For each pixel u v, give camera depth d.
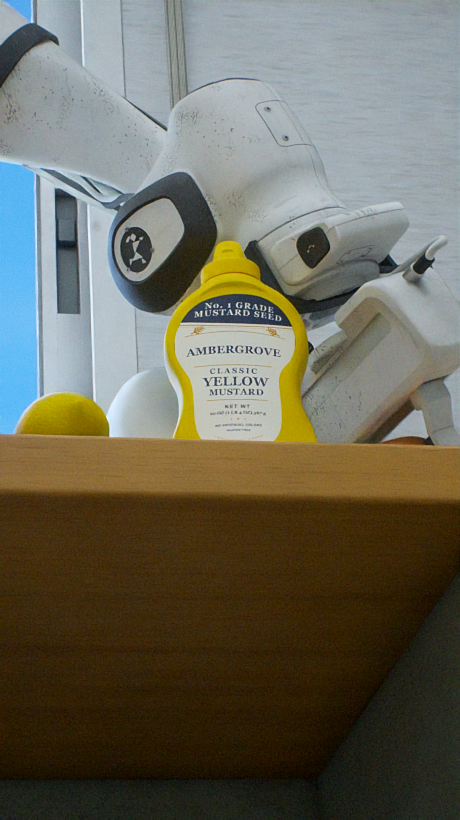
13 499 1.088
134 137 1.496
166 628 1.272
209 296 1.244
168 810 1.541
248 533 1.149
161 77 1.956
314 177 1.314
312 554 1.182
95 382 1.759
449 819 1.219
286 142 1.311
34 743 1.458
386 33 2.040
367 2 2.058
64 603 1.225
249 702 1.408
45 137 1.478
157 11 1.999
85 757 1.495
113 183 1.516
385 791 1.370
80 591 1.209
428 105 2.001
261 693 1.393
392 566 1.206
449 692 1.227
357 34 2.032
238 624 1.274
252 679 1.367
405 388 1.237
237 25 2.009
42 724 1.422
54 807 1.526
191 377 1.219
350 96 1.988
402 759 1.329
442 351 1.206
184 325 1.239
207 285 1.248
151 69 1.959
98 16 1.976
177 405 1.393
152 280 1.343
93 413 1.152
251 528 1.143
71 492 1.089
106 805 1.534
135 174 1.502
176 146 1.345
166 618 1.257
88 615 1.245
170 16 1.958
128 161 1.502
